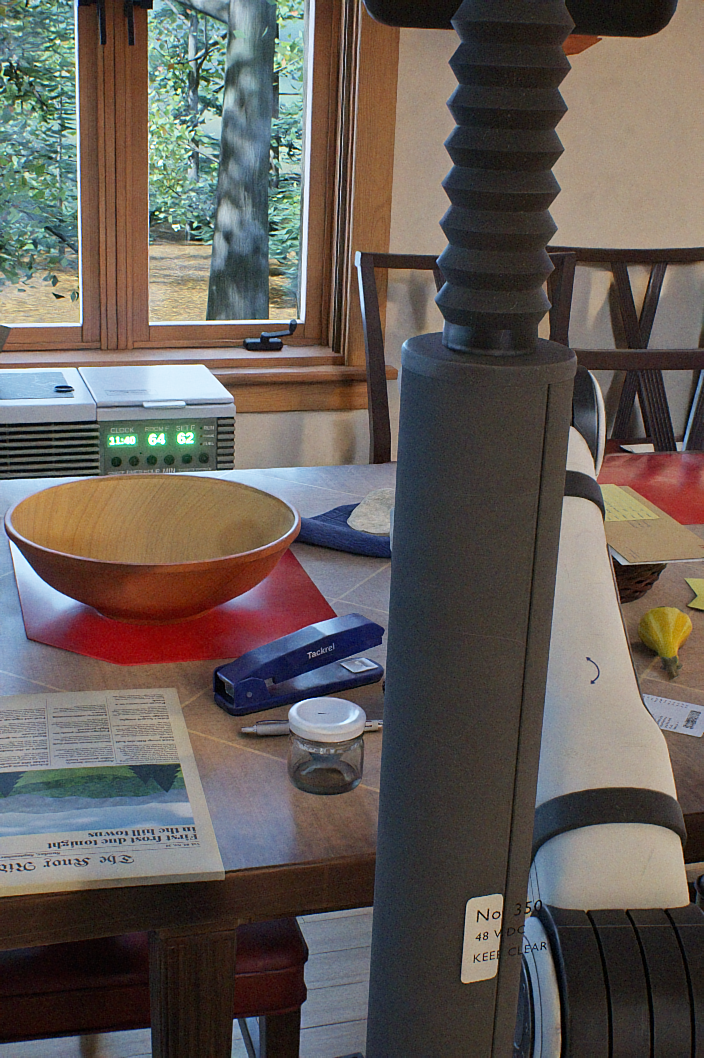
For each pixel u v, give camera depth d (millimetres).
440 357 421
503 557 434
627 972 564
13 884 1003
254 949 1456
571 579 677
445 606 440
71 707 1268
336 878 1074
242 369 3245
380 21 468
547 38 400
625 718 623
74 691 1320
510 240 413
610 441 3396
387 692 469
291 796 1154
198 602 1413
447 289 429
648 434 3485
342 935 2271
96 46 3076
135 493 1625
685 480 2048
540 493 432
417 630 448
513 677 448
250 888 1055
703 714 1328
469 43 405
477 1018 486
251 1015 1459
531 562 439
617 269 3397
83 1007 1418
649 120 3361
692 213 3467
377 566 1667
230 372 3211
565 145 3321
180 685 1341
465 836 462
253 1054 1621
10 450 2698
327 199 3314
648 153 3386
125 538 1603
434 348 433
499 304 419
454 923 473
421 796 462
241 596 1554
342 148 3192
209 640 1437
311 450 3374
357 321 3290
